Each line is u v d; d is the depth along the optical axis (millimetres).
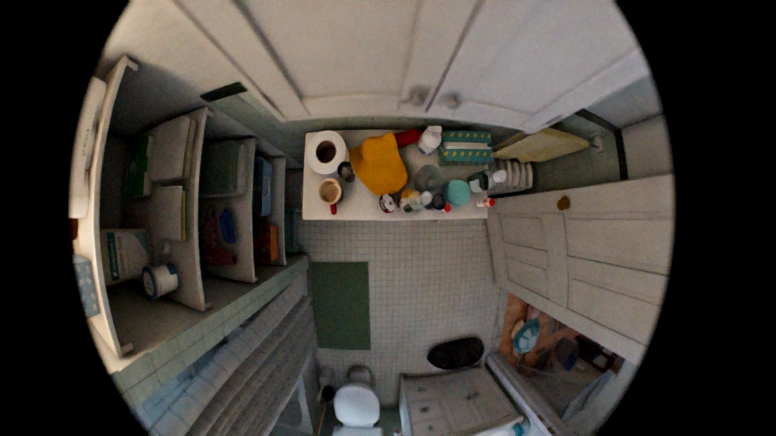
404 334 1617
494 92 274
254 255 1209
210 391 380
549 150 681
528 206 1029
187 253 497
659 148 222
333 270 1636
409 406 1193
